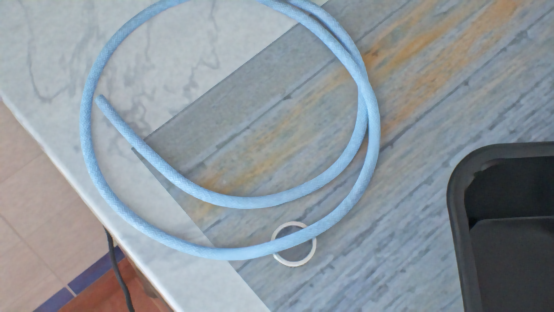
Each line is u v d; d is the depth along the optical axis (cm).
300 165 40.2
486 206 38.2
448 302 37.8
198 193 39.0
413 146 40.7
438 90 41.9
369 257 38.6
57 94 41.5
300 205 39.5
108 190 39.0
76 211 88.3
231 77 42.0
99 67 41.5
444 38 43.1
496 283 38.1
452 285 38.1
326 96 41.7
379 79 42.1
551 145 34.9
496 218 39.3
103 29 42.9
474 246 38.8
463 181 34.3
